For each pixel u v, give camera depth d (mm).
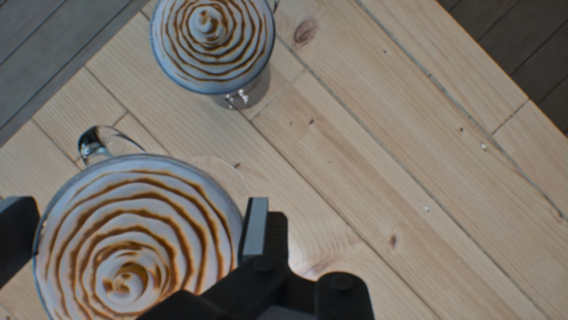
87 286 123
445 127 385
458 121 385
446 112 385
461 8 1153
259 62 240
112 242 124
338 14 384
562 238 387
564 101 1157
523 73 1155
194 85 241
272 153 385
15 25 1149
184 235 130
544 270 387
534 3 1153
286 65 384
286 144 385
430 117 385
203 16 222
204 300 80
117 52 383
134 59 384
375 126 385
